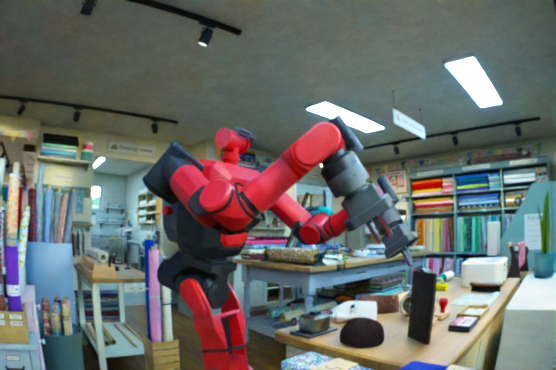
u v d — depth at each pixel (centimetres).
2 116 322.0
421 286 72.7
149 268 201.9
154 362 191.1
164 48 230.7
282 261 299.5
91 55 226.0
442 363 54.3
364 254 343.7
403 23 187.8
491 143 446.6
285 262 300.9
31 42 185.9
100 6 165.5
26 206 178.4
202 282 106.8
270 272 303.6
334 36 215.5
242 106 363.2
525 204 210.6
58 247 239.1
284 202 124.0
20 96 277.9
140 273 250.7
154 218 617.4
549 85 219.4
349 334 72.5
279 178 71.4
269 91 321.2
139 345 234.8
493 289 111.4
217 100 344.4
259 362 269.5
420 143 486.3
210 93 324.9
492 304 93.1
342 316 93.7
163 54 240.0
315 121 411.1
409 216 547.6
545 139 375.2
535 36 156.3
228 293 112.8
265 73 281.1
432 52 218.9
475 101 289.1
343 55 242.6
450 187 493.1
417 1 160.8
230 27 205.5
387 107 348.2
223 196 70.5
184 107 362.1
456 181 485.4
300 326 85.8
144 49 229.0
